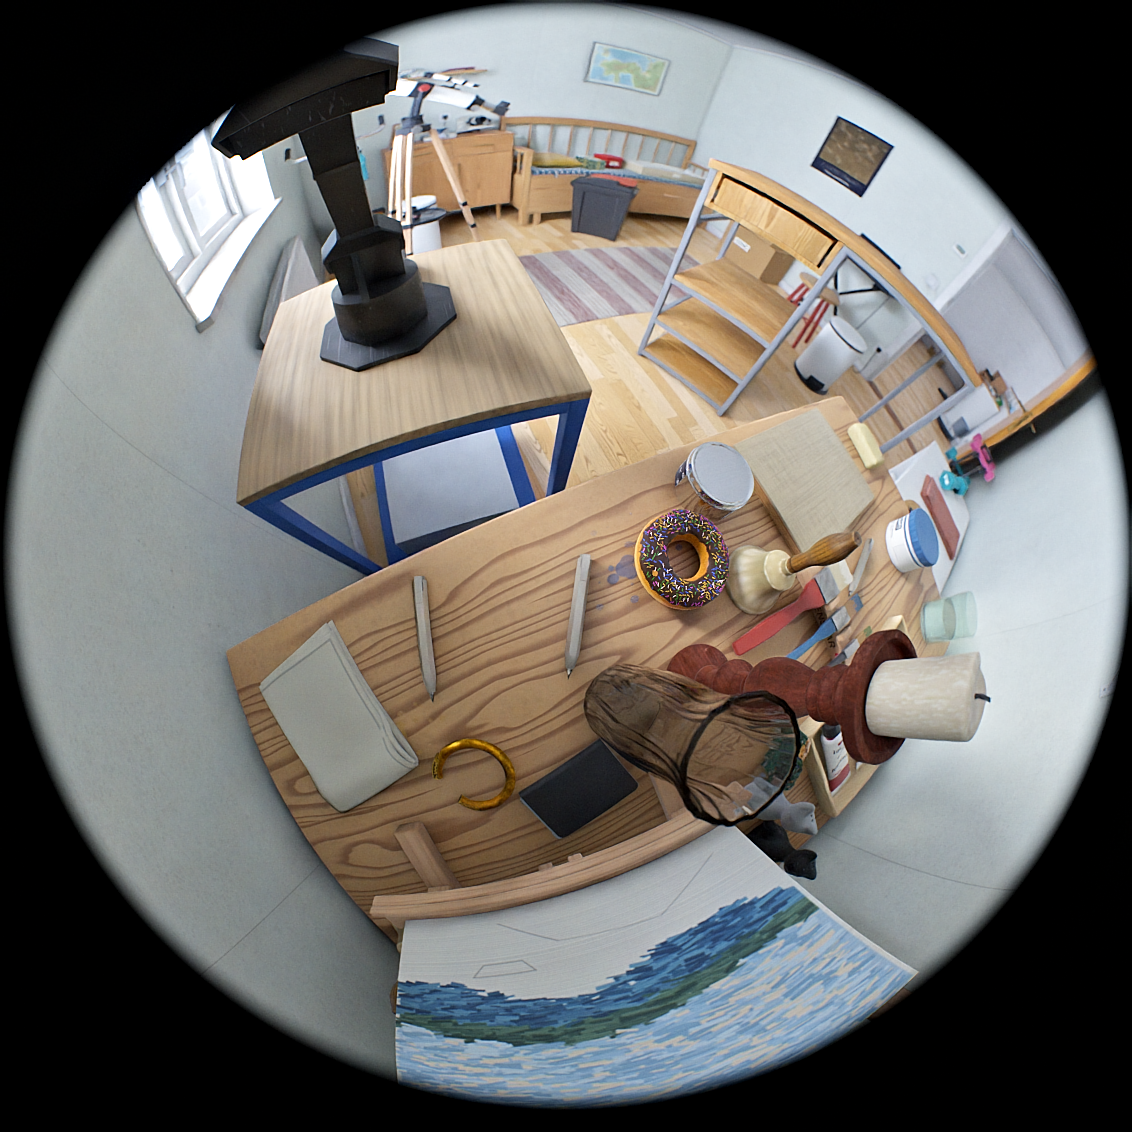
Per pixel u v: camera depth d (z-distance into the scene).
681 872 0.179
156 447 0.208
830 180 0.833
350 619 0.305
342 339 0.362
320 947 0.110
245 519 0.424
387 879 0.228
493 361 0.382
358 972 0.111
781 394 1.491
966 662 0.068
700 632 0.345
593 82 0.676
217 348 0.355
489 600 0.329
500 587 0.333
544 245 1.644
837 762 0.297
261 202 0.439
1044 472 0.323
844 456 0.429
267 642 0.282
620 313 1.481
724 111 0.833
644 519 0.370
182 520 0.258
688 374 1.331
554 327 0.410
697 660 0.322
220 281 0.302
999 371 1.608
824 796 0.286
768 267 1.719
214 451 0.355
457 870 0.246
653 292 1.585
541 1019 0.062
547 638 0.326
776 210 0.512
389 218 0.227
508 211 1.803
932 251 0.604
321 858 0.220
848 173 0.653
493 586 0.333
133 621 0.140
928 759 0.251
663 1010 0.058
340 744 0.262
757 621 0.356
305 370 0.353
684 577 0.359
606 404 1.301
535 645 0.323
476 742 0.283
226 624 0.303
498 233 1.660
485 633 0.320
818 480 0.403
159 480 0.215
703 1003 0.055
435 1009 0.061
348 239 0.214
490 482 0.886
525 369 0.383
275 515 0.362
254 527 0.448
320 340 0.370
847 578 0.344
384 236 0.239
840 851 0.236
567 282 1.519
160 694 0.147
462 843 0.258
